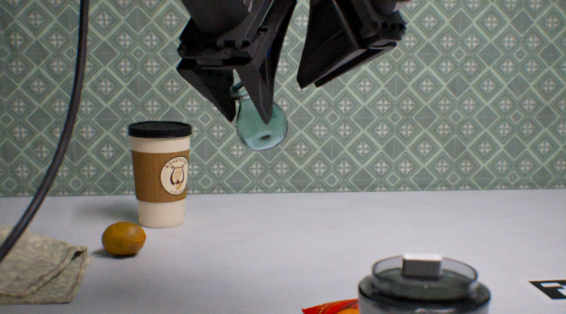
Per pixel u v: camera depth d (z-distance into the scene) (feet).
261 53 2.395
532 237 3.773
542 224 4.008
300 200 4.480
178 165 3.840
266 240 3.690
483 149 4.736
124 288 3.037
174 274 3.203
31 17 4.350
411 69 4.609
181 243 3.632
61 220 4.014
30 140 4.464
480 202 4.465
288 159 4.630
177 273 3.216
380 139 4.663
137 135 3.784
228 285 3.079
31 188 4.512
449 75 4.637
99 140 4.502
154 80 4.474
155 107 4.501
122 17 4.397
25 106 4.429
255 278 3.163
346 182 4.688
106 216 4.099
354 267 3.309
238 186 4.628
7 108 4.421
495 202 4.468
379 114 4.637
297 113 4.588
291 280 3.142
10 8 4.331
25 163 4.484
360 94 4.605
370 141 4.659
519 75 4.679
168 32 4.436
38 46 4.380
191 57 2.440
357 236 3.768
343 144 4.646
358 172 4.685
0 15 4.332
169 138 3.780
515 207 4.356
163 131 3.759
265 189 4.647
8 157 4.469
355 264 3.348
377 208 4.310
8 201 4.405
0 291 2.909
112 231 3.388
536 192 4.727
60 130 4.471
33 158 4.483
